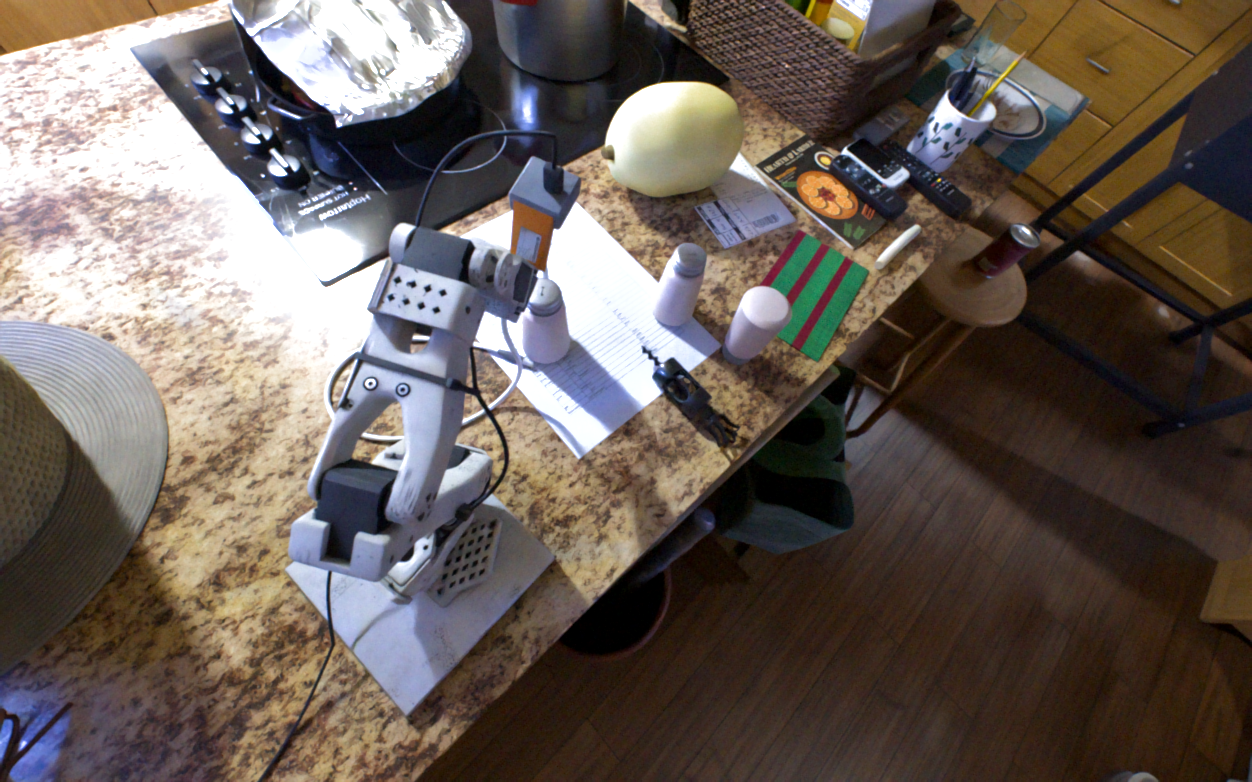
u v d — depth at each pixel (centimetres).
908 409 170.6
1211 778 132.7
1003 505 159.7
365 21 60.6
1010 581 148.8
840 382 93.2
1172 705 139.7
